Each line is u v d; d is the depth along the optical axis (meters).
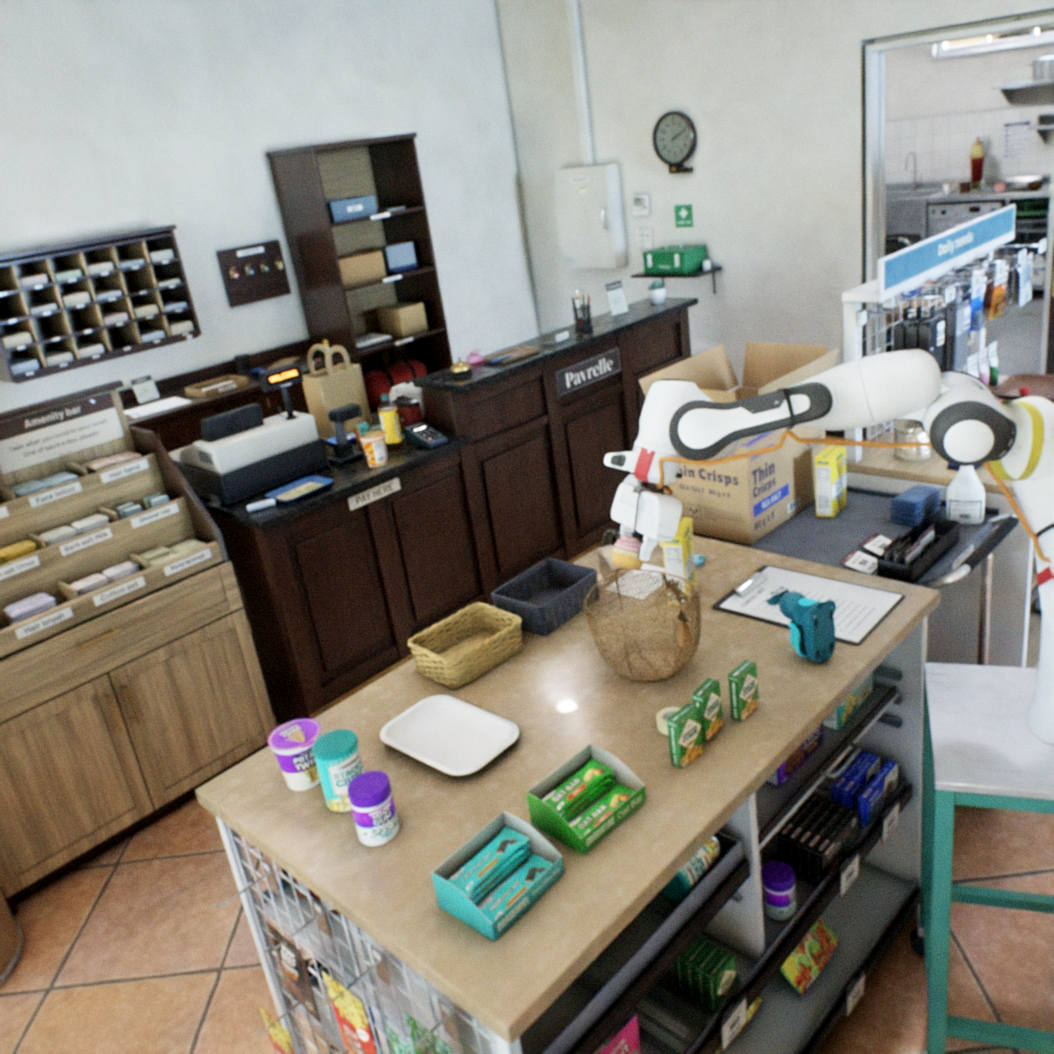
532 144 6.340
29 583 2.742
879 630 1.835
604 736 1.632
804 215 5.207
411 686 1.865
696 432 1.531
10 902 2.707
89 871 2.854
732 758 1.535
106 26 4.485
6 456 2.893
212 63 4.878
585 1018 1.385
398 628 3.483
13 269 4.139
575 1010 1.433
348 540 3.265
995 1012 2.045
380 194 5.684
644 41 5.503
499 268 6.530
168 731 2.961
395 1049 1.266
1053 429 1.463
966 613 2.582
